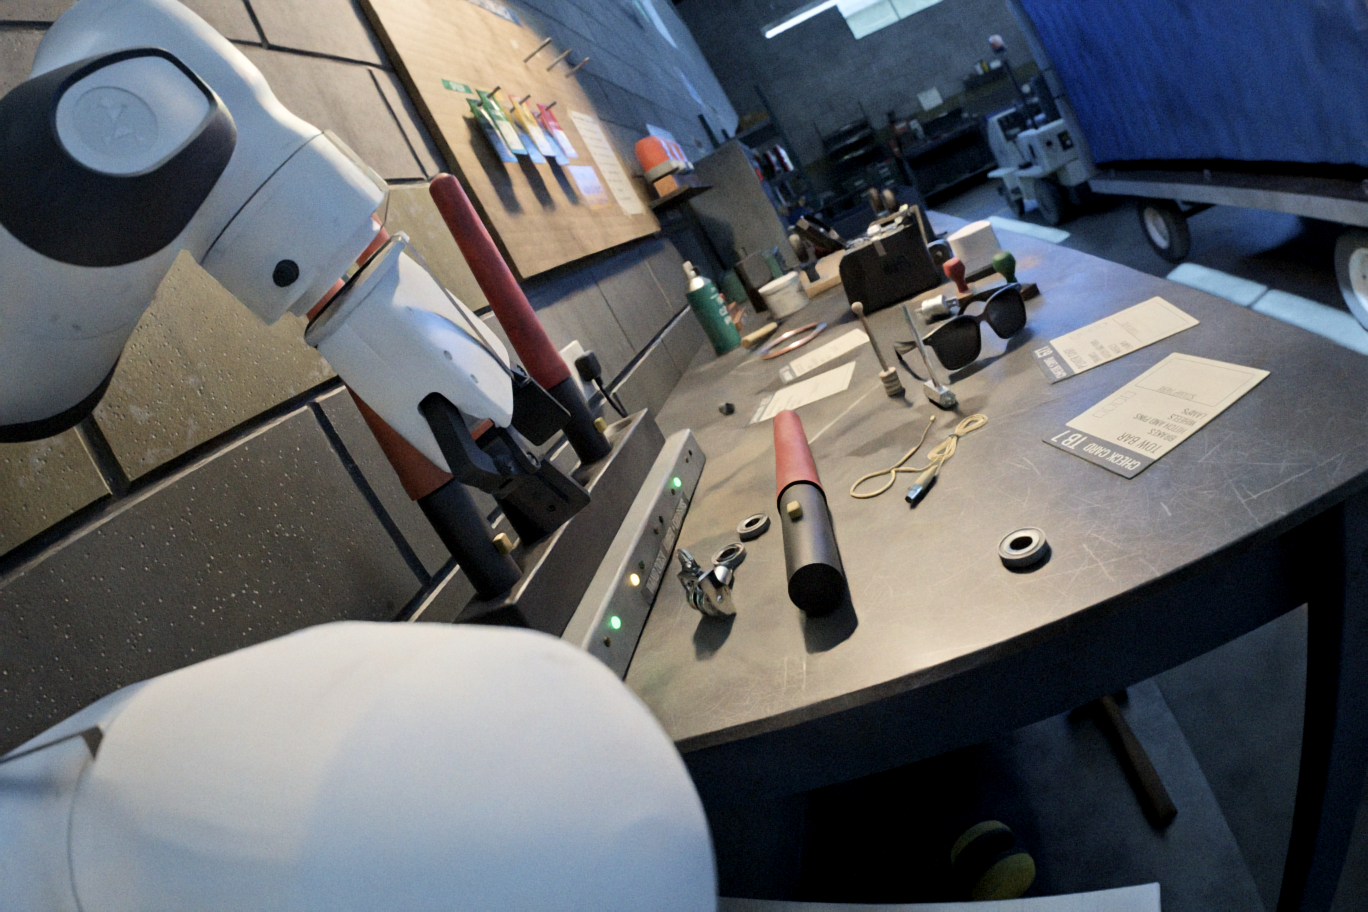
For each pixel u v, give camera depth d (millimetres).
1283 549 348
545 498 353
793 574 421
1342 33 1003
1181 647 389
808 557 426
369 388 303
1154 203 2751
